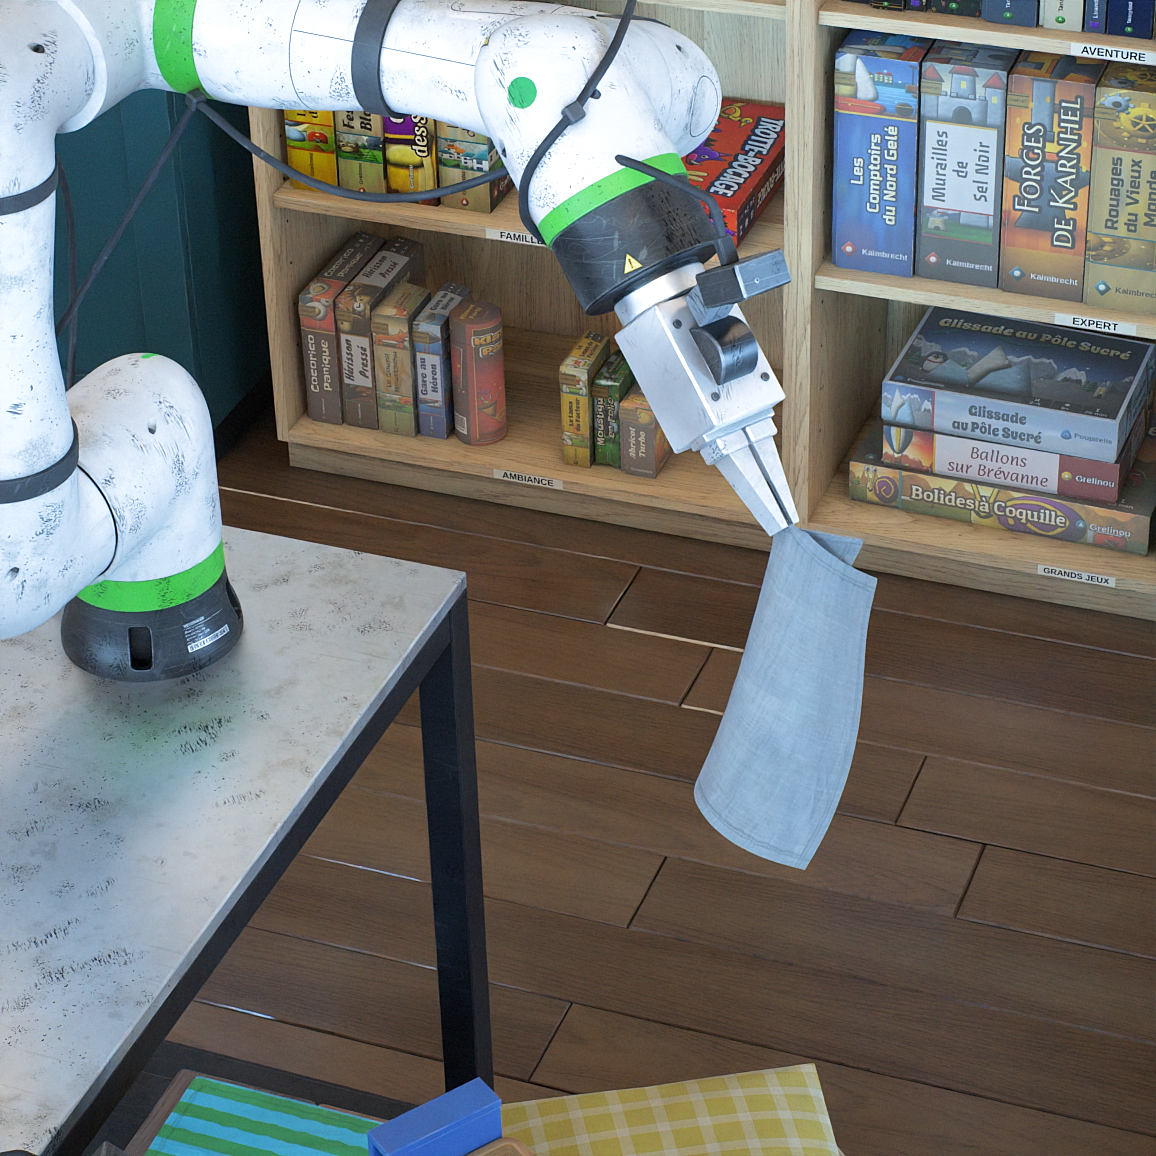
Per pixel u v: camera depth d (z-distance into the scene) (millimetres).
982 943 3493
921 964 3467
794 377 3995
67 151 4167
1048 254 3818
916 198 3857
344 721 2559
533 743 3841
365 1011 3434
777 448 4262
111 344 4308
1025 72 3717
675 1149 2543
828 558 2040
